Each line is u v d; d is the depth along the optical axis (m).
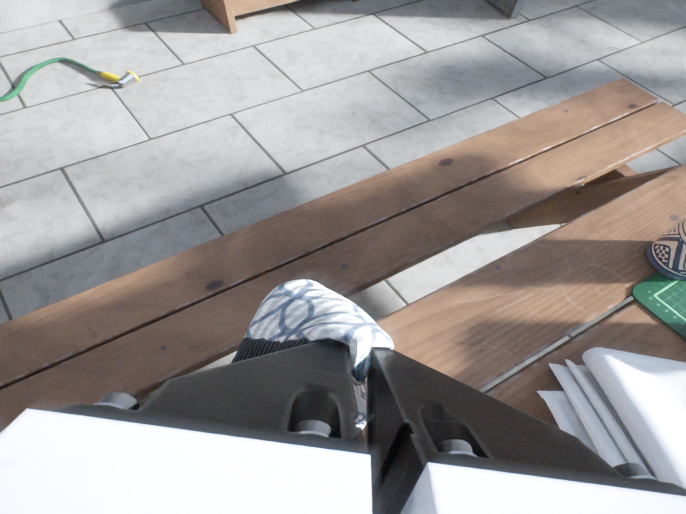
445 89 1.768
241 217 1.388
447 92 1.758
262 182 1.469
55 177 1.448
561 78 1.839
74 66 1.759
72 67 1.755
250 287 0.784
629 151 1.009
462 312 0.443
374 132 1.618
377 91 1.745
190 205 1.405
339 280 0.798
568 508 0.054
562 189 0.940
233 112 1.648
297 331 0.127
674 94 1.810
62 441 0.050
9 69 1.734
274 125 1.617
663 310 0.450
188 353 0.715
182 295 0.771
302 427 0.064
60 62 1.770
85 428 0.053
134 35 1.887
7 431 0.050
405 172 0.946
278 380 0.082
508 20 2.065
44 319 0.737
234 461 0.052
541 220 1.275
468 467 0.060
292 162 1.521
